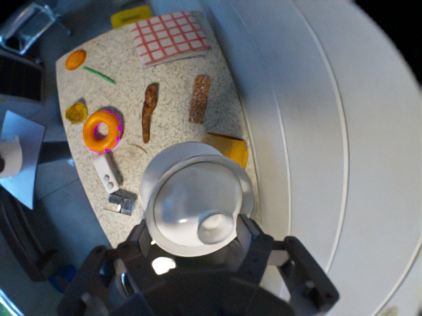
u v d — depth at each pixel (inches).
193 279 2.75
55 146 22.47
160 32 8.49
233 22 7.33
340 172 5.81
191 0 9.11
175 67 11.26
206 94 11.80
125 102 11.95
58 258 55.55
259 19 4.99
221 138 10.33
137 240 4.04
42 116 35.75
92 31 26.69
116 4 18.19
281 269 3.49
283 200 12.91
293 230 12.22
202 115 12.42
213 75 11.82
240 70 11.23
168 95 12.20
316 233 9.00
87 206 49.37
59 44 25.04
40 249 51.43
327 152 6.38
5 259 28.89
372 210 3.94
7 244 32.43
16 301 25.53
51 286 49.60
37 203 46.13
